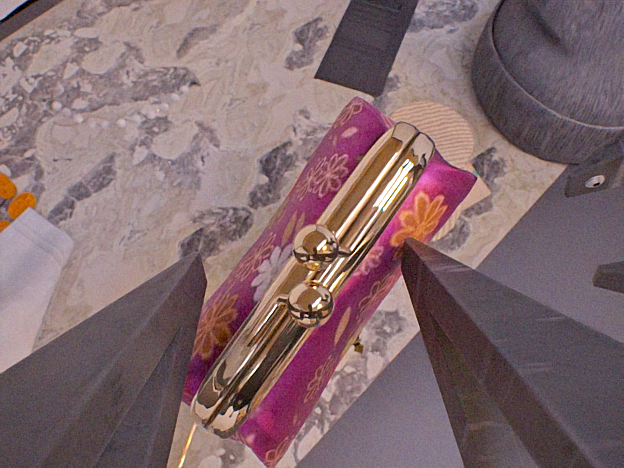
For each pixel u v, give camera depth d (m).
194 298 0.106
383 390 0.426
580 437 0.051
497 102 0.495
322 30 0.578
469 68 0.554
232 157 0.514
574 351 0.065
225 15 0.589
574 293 0.456
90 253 0.476
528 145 0.498
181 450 0.408
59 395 0.064
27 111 0.540
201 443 0.410
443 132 0.514
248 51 0.568
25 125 0.533
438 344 0.094
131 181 0.505
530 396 0.059
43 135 0.528
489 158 0.510
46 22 0.589
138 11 0.594
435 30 0.576
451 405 0.091
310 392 0.111
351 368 0.432
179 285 0.097
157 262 0.471
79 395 0.064
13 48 0.575
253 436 0.102
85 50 0.572
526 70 0.452
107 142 0.523
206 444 0.410
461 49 0.565
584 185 0.116
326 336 0.105
